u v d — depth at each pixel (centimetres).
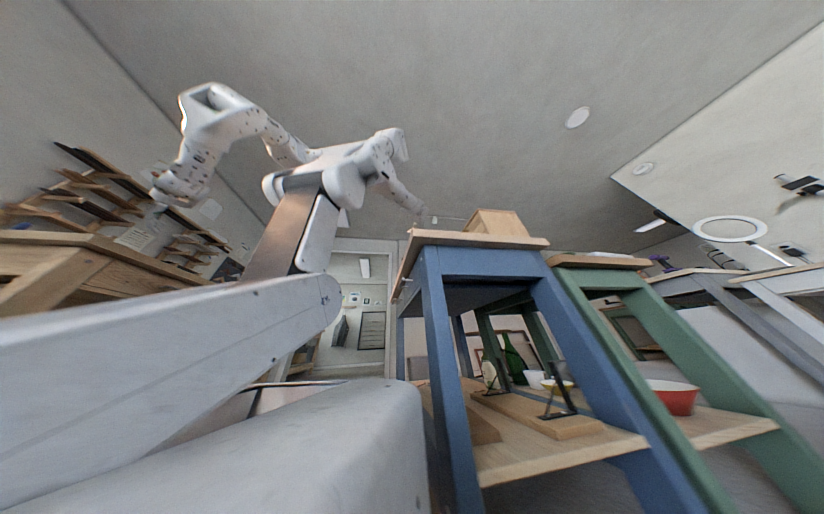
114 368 11.8
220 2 92.3
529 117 147.9
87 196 101.3
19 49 80.2
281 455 11.4
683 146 157.4
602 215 275.6
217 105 50.9
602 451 30.6
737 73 129.3
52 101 88.8
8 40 77.7
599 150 177.8
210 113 47.9
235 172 178.4
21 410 9.1
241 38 103.1
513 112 144.0
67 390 10.3
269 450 12.0
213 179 174.2
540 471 27.6
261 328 21.5
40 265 51.9
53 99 89.0
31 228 85.8
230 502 7.9
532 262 57.8
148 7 92.5
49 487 9.5
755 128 126.9
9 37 77.9
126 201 110.3
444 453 28.9
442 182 203.0
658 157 171.5
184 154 52.0
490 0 96.0
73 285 56.0
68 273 54.9
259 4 93.4
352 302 470.3
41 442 9.5
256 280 32.4
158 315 14.0
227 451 12.2
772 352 96.1
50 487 9.5
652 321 58.1
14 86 79.7
